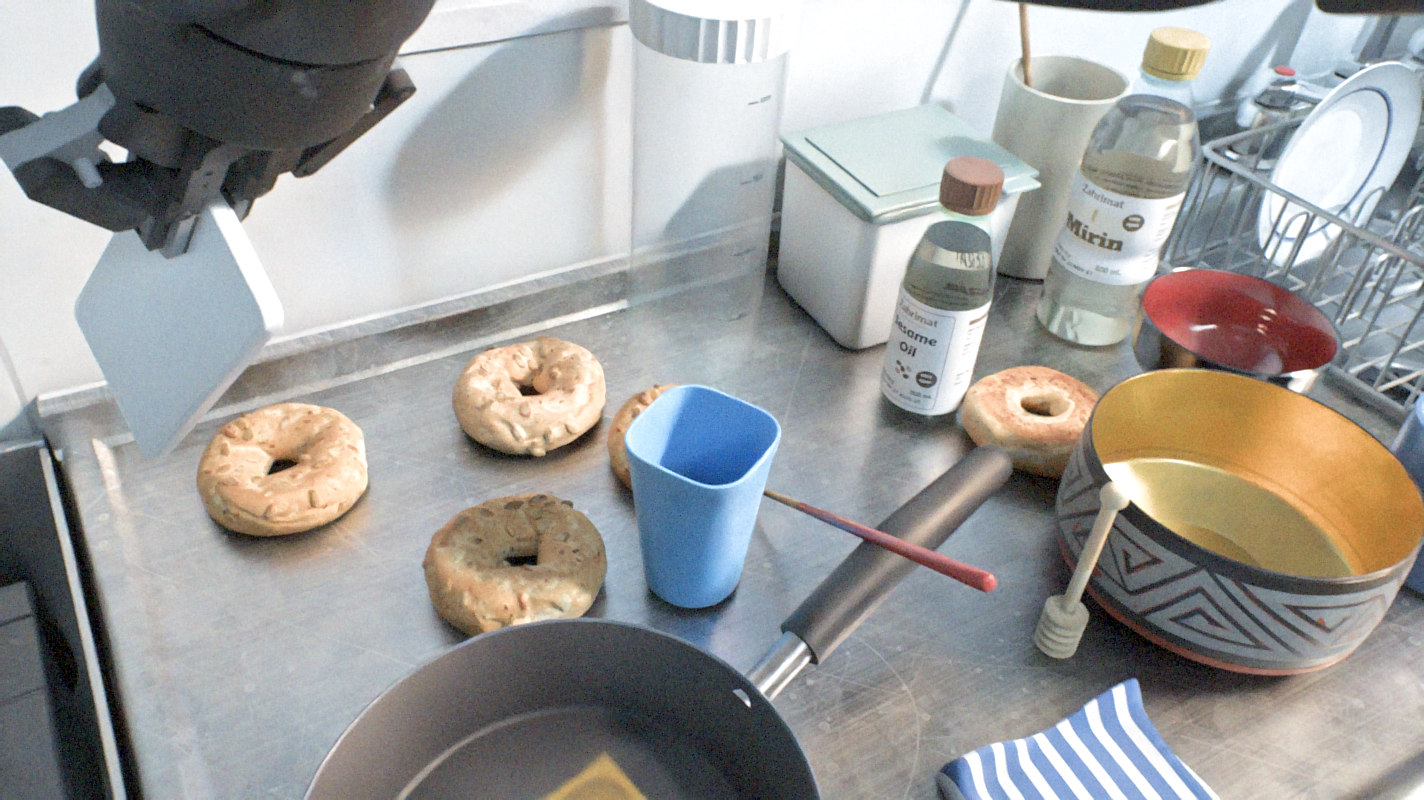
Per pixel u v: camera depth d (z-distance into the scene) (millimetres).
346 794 461
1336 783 530
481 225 708
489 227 712
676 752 510
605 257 771
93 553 579
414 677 488
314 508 595
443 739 501
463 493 633
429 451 657
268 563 586
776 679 497
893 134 755
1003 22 841
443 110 651
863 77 800
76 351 625
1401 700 569
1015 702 549
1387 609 555
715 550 540
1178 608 540
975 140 759
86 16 537
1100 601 575
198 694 525
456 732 505
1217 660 549
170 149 354
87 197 353
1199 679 568
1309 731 550
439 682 496
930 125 769
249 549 593
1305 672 577
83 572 606
